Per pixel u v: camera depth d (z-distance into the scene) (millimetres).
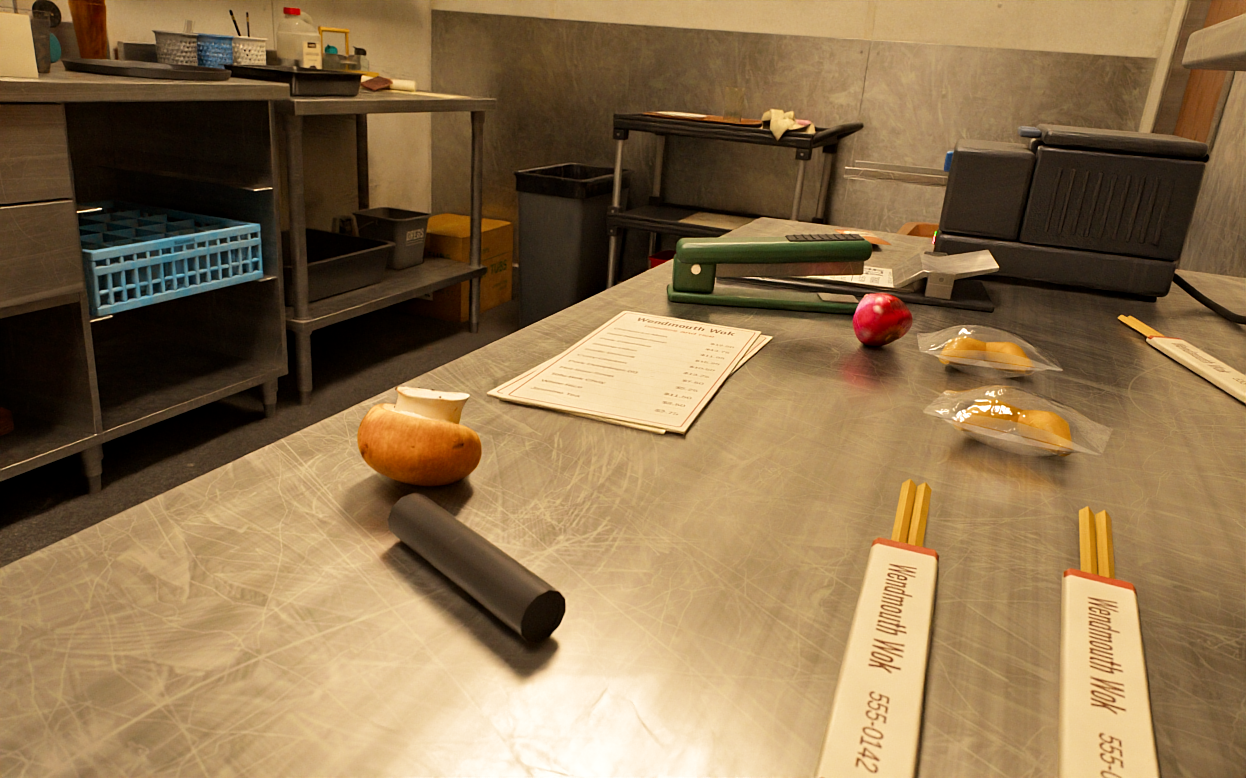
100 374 2481
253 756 239
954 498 419
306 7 3272
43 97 1817
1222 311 818
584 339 601
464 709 261
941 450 473
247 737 245
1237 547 396
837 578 344
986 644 312
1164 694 294
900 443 477
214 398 2431
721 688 278
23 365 2147
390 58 3743
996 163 855
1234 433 532
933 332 696
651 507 386
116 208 2635
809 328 680
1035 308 797
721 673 285
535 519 369
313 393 2889
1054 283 874
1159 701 291
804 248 710
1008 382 591
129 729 245
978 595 341
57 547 325
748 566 347
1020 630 322
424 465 365
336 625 294
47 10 1994
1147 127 2952
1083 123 3171
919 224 1553
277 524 351
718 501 397
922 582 333
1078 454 483
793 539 370
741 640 302
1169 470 472
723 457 442
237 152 2488
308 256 3298
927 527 390
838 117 3449
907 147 3392
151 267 2265
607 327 632
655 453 440
